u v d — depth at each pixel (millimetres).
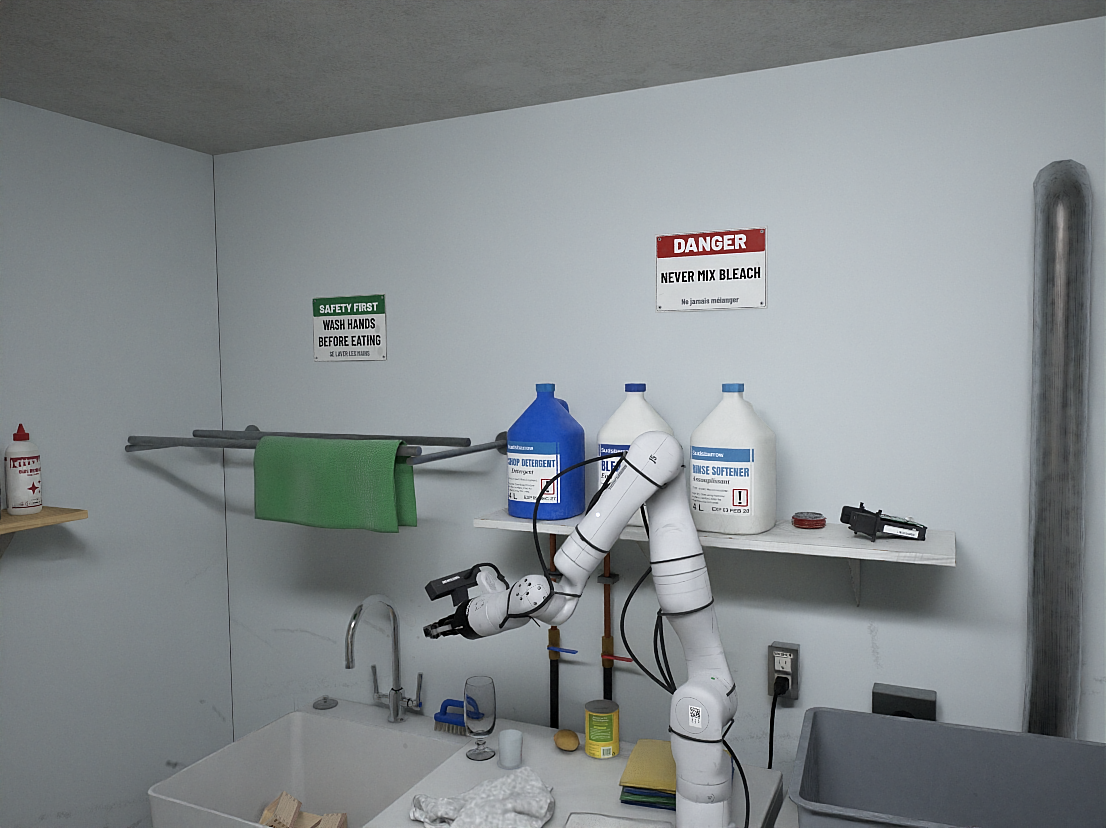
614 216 1969
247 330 2466
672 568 1396
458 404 2177
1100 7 1508
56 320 2055
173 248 2362
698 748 1373
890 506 1751
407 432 2249
